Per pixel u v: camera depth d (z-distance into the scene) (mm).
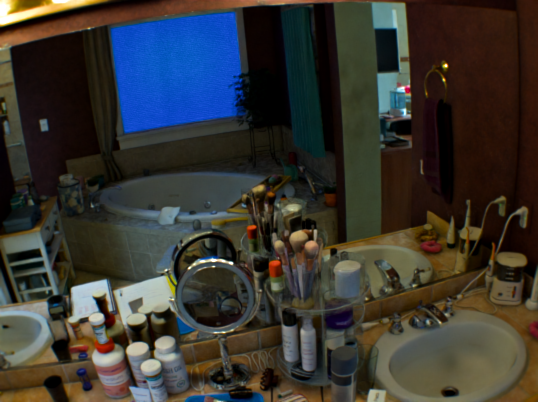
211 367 1344
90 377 1294
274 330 1395
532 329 1257
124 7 1004
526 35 1253
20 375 1233
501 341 1297
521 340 1225
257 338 1390
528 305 1390
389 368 1260
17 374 1229
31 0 889
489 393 1053
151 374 1144
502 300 1440
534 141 1343
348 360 1009
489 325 1337
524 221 1453
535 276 1360
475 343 1370
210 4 1054
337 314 1129
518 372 1100
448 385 1306
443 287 1523
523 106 1360
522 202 1453
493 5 1236
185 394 1233
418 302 1513
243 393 1199
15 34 951
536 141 1333
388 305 1480
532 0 1172
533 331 1246
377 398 997
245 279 1168
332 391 1066
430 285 1506
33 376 1245
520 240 1498
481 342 1359
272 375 1253
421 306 1377
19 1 881
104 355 1185
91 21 994
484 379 1280
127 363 1233
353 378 1035
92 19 993
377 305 1467
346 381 1029
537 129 1316
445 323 1280
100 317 1166
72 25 985
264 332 1388
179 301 1172
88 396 1228
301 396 1116
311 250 1050
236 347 1382
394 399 1125
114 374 1188
